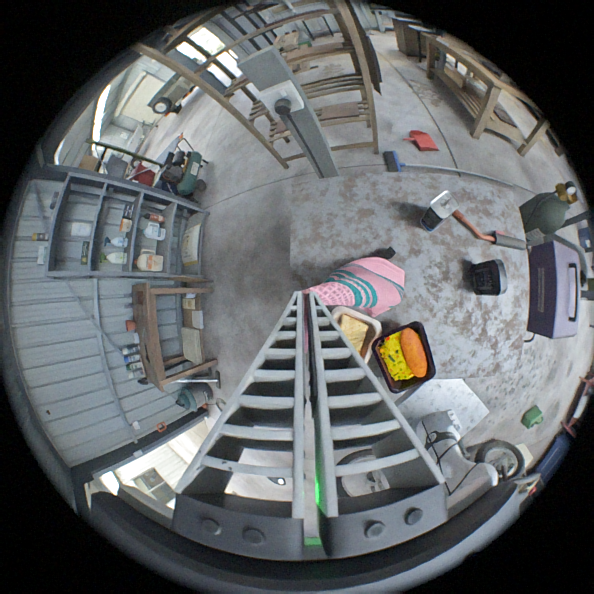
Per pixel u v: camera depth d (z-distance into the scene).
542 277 0.214
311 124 0.314
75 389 0.599
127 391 1.206
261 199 1.540
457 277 0.342
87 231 0.670
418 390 0.473
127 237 1.114
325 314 0.084
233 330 1.757
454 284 0.347
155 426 1.435
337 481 0.882
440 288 0.365
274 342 0.070
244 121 0.764
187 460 3.186
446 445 0.286
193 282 1.982
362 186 0.423
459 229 0.325
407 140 0.944
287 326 0.081
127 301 1.330
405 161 0.996
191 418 1.867
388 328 0.427
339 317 0.475
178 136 2.401
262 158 1.517
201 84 0.355
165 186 1.735
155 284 1.666
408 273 0.398
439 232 0.352
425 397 0.461
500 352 0.280
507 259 0.259
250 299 1.641
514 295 0.255
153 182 1.524
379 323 0.398
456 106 0.551
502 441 0.550
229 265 1.730
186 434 2.715
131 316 1.378
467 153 0.712
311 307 0.089
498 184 0.631
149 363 1.212
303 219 0.501
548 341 0.454
